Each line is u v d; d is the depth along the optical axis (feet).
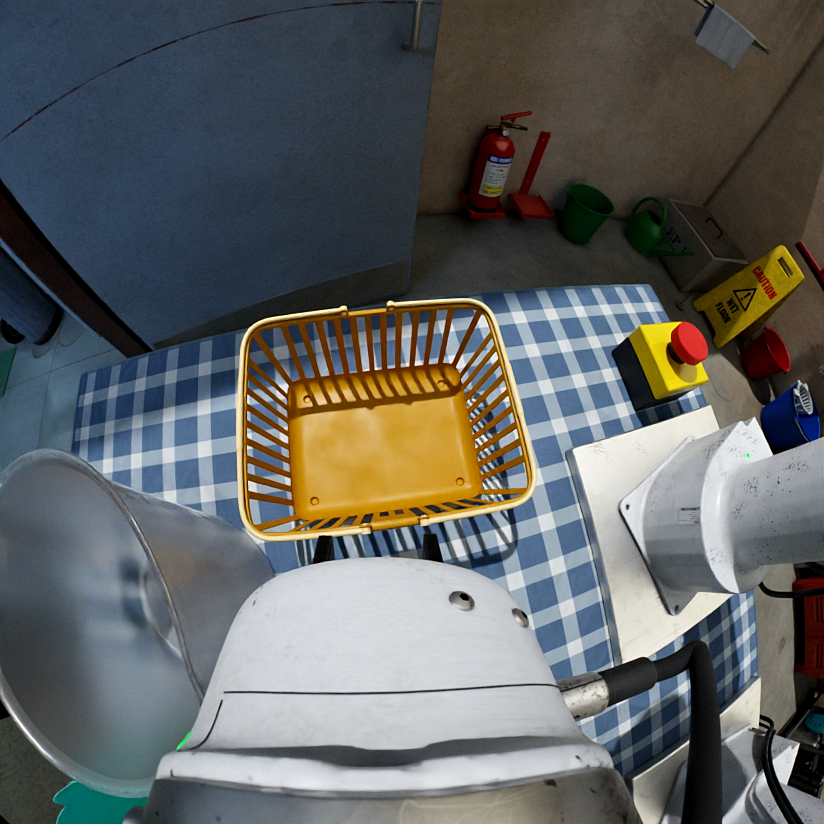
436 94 3.049
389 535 0.818
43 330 3.404
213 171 1.858
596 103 3.196
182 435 0.851
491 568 0.807
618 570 0.780
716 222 4.585
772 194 3.418
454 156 3.971
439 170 4.163
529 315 1.090
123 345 3.042
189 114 1.388
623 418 0.990
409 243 3.454
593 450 0.896
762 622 2.983
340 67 1.536
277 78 1.449
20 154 0.817
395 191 2.746
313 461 0.856
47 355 3.528
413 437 0.902
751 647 0.710
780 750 0.324
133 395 0.873
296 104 1.680
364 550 0.800
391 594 0.198
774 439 3.921
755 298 3.782
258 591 0.221
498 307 1.089
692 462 0.733
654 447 0.916
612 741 0.616
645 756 0.581
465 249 4.689
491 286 4.476
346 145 2.143
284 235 2.715
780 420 3.730
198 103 1.354
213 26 0.944
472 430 0.933
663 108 3.114
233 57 1.188
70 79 0.700
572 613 0.773
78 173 1.235
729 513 0.571
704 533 0.585
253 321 3.553
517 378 1.002
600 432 0.965
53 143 0.942
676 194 4.851
